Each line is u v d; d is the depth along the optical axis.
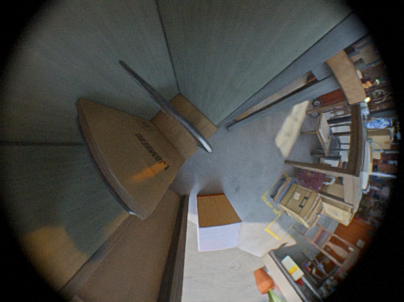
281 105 0.262
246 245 0.787
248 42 0.125
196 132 0.158
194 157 0.894
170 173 0.392
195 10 0.114
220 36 0.153
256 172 0.879
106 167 0.162
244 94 0.276
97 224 0.153
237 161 0.890
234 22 0.102
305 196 0.463
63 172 0.153
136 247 0.206
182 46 0.271
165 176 0.341
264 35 0.090
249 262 0.739
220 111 0.524
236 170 0.883
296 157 0.886
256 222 0.823
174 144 0.783
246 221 0.829
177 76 0.551
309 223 0.334
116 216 0.235
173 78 0.582
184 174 0.881
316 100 0.837
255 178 0.874
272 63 0.125
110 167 0.165
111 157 0.188
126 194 0.158
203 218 0.518
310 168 0.512
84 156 0.283
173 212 0.589
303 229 0.760
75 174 0.197
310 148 0.894
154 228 0.357
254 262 0.733
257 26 0.083
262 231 0.805
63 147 0.194
